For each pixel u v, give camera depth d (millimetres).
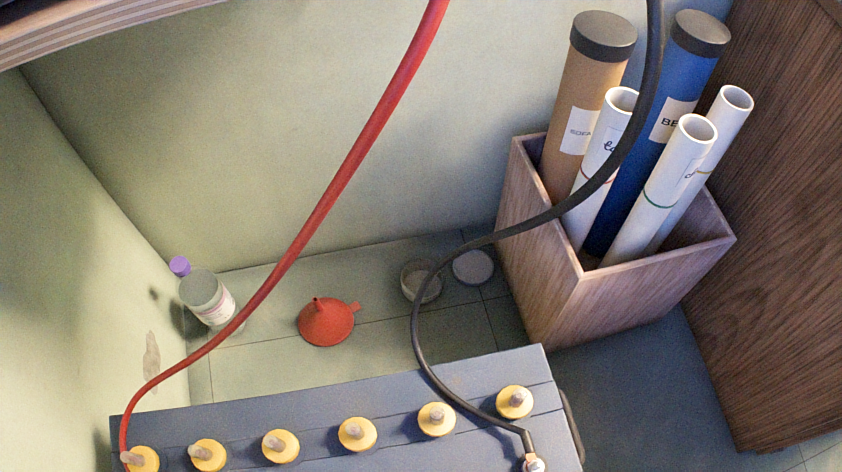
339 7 628
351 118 818
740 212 851
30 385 482
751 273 850
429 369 579
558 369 1045
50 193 613
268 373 1028
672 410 998
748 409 901
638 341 1075
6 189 504
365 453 536
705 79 686
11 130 521
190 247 1020
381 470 529
